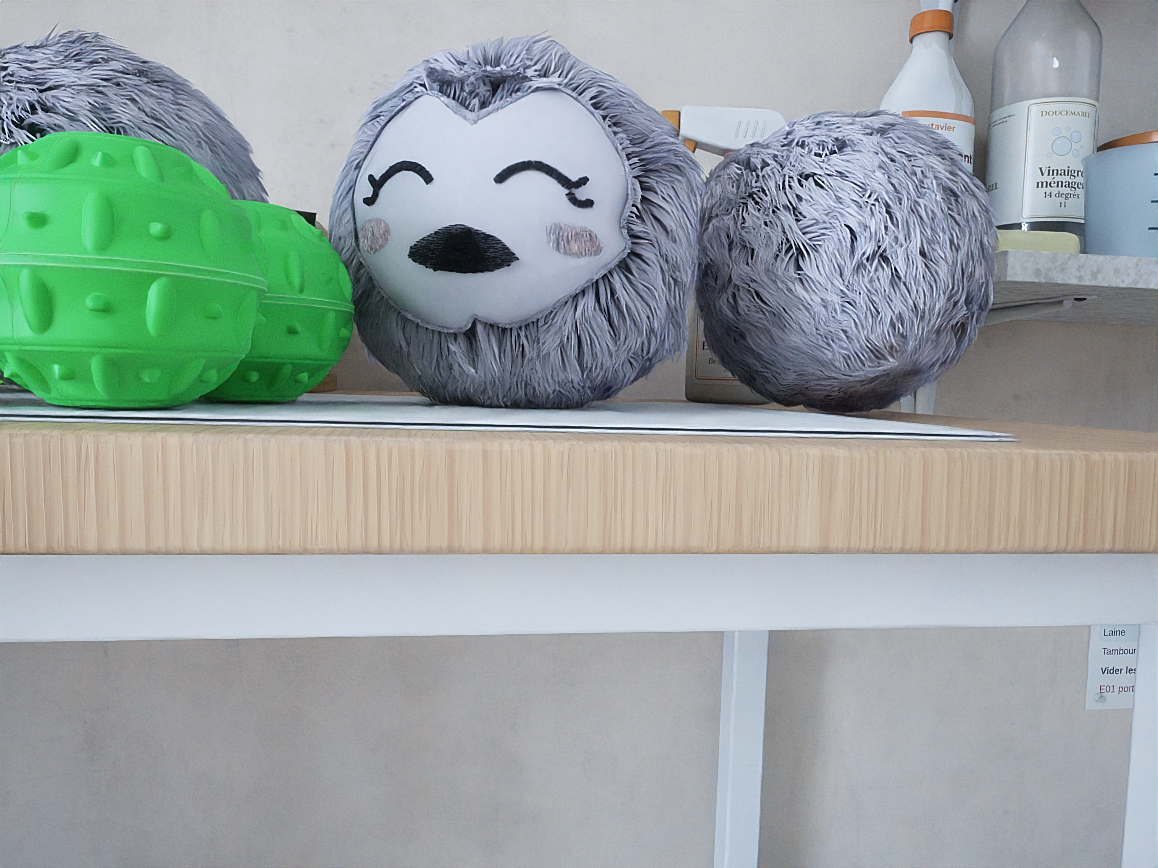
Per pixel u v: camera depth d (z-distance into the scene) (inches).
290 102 26.23
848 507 8.42
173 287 8.13
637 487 8.07
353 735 27.87
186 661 26.90
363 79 26.51
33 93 12.23
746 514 8.26
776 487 8.29
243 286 8.85
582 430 9.01
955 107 26.45
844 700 30.49
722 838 28.22
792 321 15.48
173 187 8.28
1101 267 20.38
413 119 12.37
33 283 7.67
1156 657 11.36
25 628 8.61
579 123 12.05
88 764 26.66
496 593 9.33
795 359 15.76
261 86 26.07
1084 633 31.81
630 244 12.36
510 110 11.96
